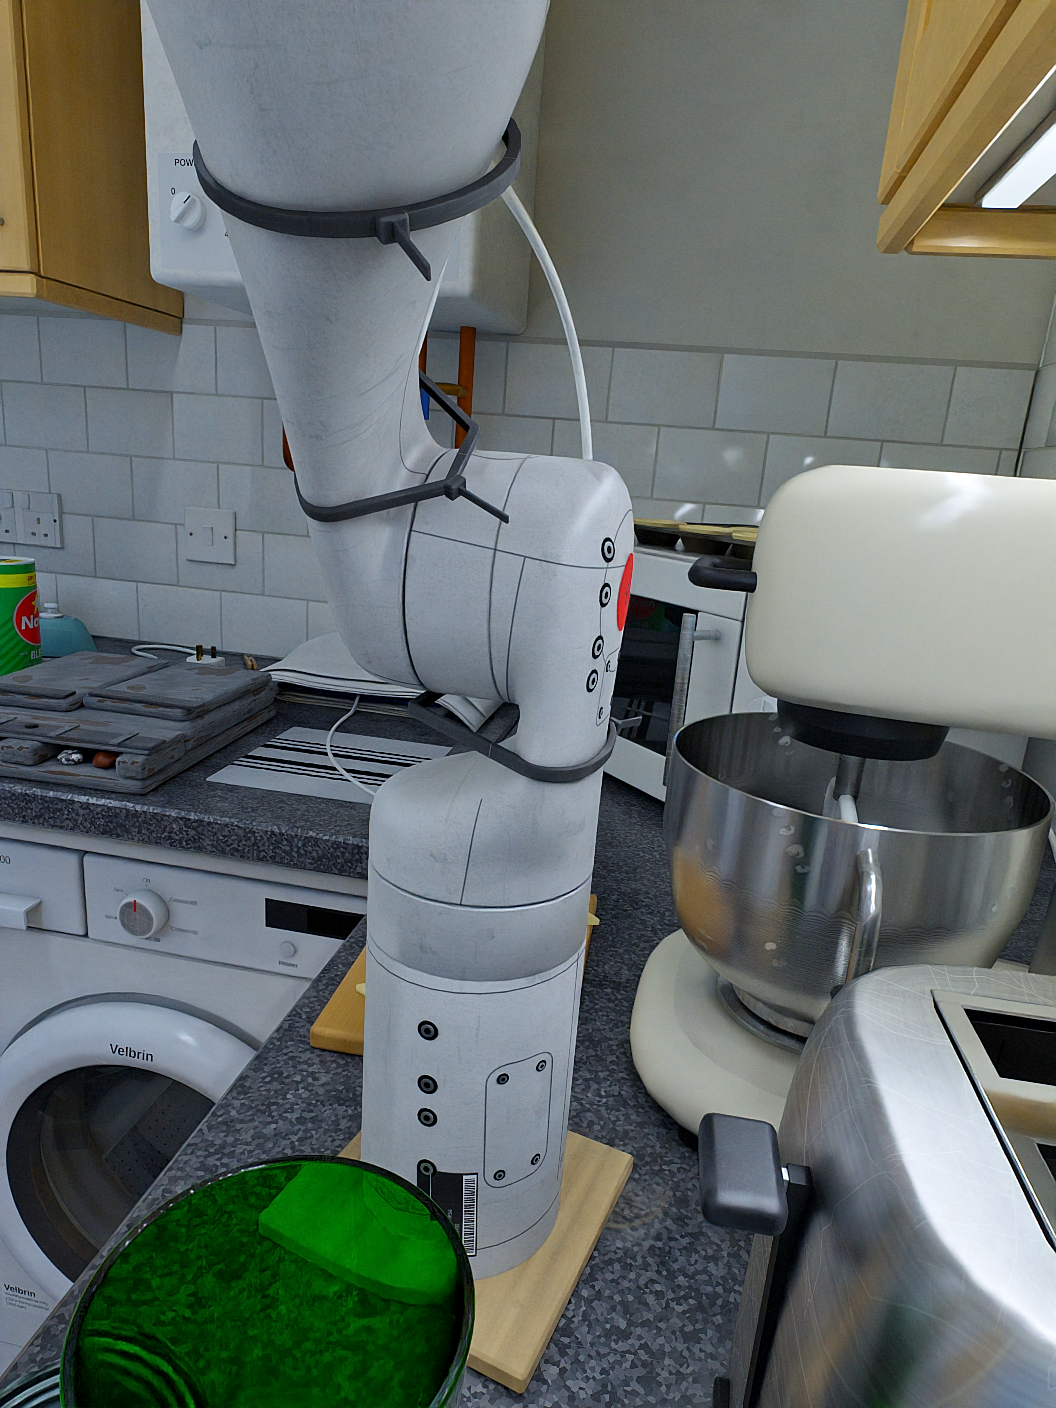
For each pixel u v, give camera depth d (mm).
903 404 1175
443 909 322
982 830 530
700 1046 487
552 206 1202
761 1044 492
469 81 185
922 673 416
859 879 389
